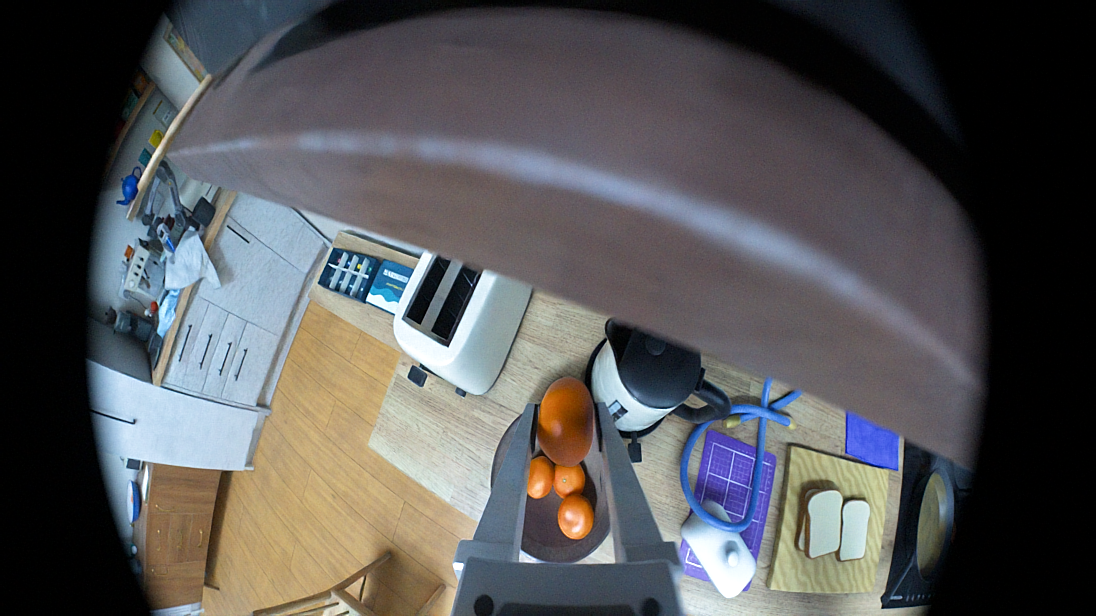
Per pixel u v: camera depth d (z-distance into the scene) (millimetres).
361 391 1575
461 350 398
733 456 466
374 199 65
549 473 379
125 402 582
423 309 460
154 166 126
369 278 1199
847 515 360
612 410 422
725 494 448
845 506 367
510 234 55
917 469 348
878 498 357
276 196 96
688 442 479
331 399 1583
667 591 66
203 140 82
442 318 429
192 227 959
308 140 52
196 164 107
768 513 425
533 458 426
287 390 1646
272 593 1213
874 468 380
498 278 432
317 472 1449
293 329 1758
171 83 584
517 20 53
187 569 927
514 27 52
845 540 346
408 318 421
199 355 1043
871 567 315
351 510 1364
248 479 1473
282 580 1243
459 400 568
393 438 558
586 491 398
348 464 1447
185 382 962
